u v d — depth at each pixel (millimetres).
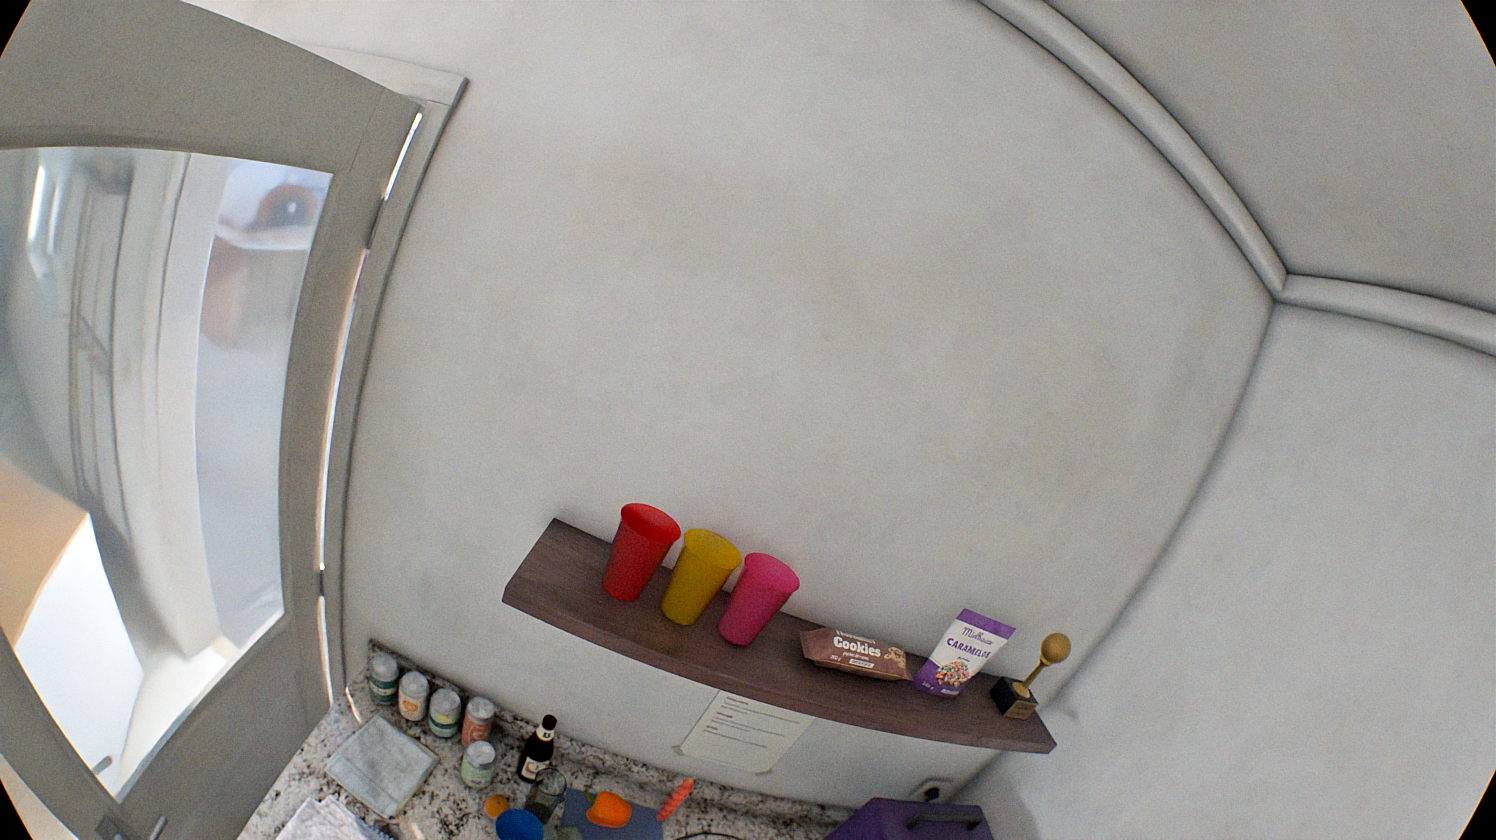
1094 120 587
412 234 616
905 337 681
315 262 508
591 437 709
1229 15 266
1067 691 883
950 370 696
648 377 688
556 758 877
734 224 635
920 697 709
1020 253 649
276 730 613
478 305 651
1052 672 883
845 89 585
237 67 216
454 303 649
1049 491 756
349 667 849
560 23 541
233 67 211
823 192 625
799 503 745
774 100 589
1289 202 455
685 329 672
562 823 731
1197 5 296
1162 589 773
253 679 534
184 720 323
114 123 104
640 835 783
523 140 590
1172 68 439
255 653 547
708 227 635
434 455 711
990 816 854
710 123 596
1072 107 583
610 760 883
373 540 753
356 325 636
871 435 719
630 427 707
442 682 836
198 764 324
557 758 879
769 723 875
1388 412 341
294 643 688
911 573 787
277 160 353
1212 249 640
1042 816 730
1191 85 439
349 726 653
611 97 580
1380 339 371
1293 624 439
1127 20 418
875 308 670
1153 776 557
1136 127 581
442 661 831
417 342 661
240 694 488
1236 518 655
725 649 643
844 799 972
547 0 528
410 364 670
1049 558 794
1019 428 723
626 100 582
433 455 711
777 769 924
